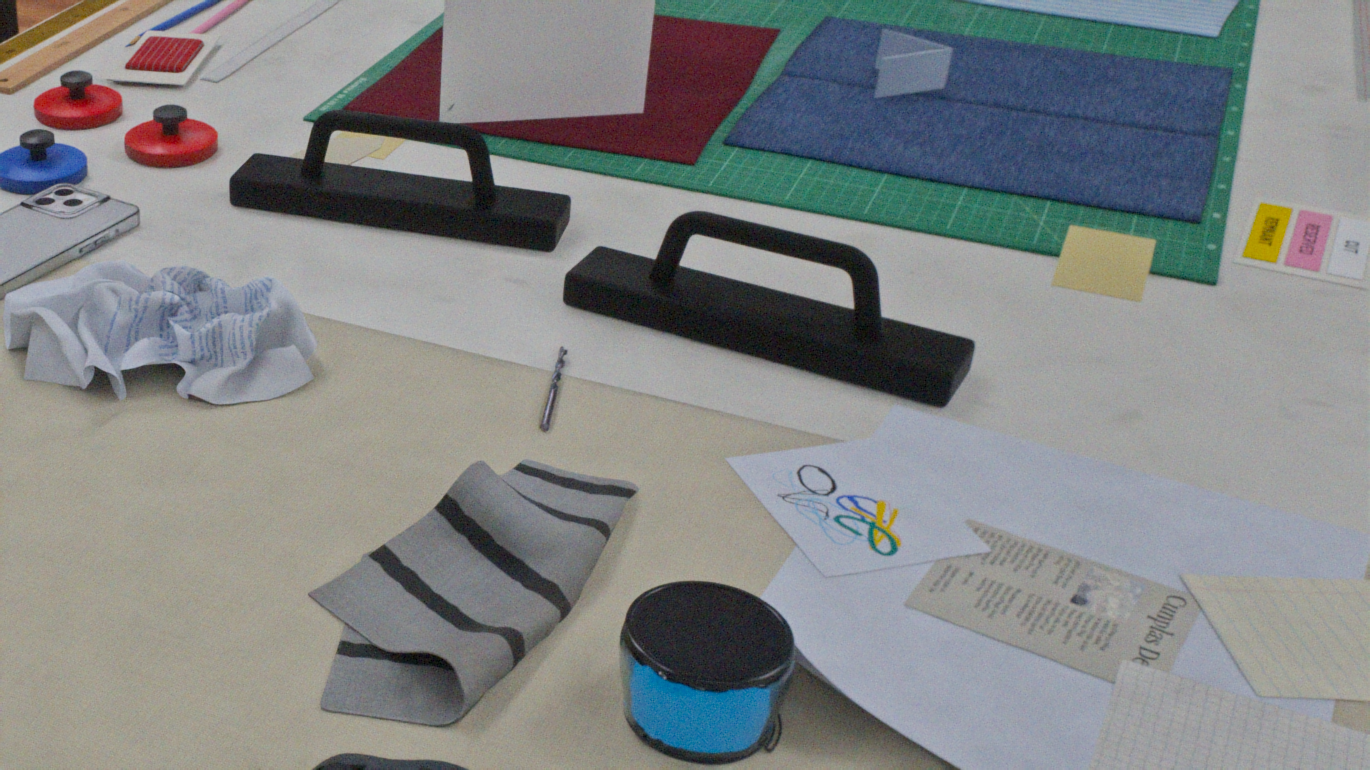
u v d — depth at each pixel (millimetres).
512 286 1039
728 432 888
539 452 878
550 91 1244
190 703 722
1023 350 952
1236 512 813
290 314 952
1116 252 1043
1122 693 705
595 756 686
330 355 972
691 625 684
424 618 761
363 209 1112
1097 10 1414
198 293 984
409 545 796
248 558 808
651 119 1247
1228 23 1381
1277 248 1044
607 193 1150
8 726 714
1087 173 1138
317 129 1117
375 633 753
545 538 778
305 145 1239
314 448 889
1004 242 1060
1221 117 1211
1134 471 846
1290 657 721
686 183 1152
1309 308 981
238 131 1266
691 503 834
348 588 782
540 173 1182
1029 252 1054
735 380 935
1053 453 862
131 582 796
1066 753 677
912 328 933
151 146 1213
